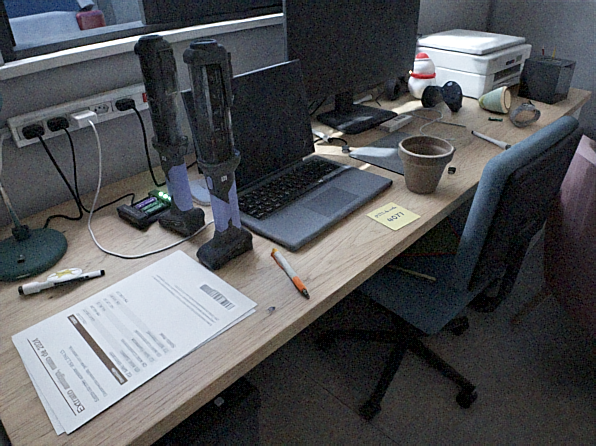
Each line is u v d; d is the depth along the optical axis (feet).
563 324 5.143
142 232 2.662
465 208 5.568
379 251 2.427
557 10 6.141
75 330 1.955
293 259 2.388
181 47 3.286
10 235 2.680
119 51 2.885
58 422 1.553
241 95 2.802
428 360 4.413
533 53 6.663
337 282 2.214
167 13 3.221
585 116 6.506
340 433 4.085
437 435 4.021
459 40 4.955
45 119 2.673
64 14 11.442
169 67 2.078
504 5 6.650
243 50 3.717
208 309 2.061
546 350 4.819
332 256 2.401
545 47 6.495
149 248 2.515
